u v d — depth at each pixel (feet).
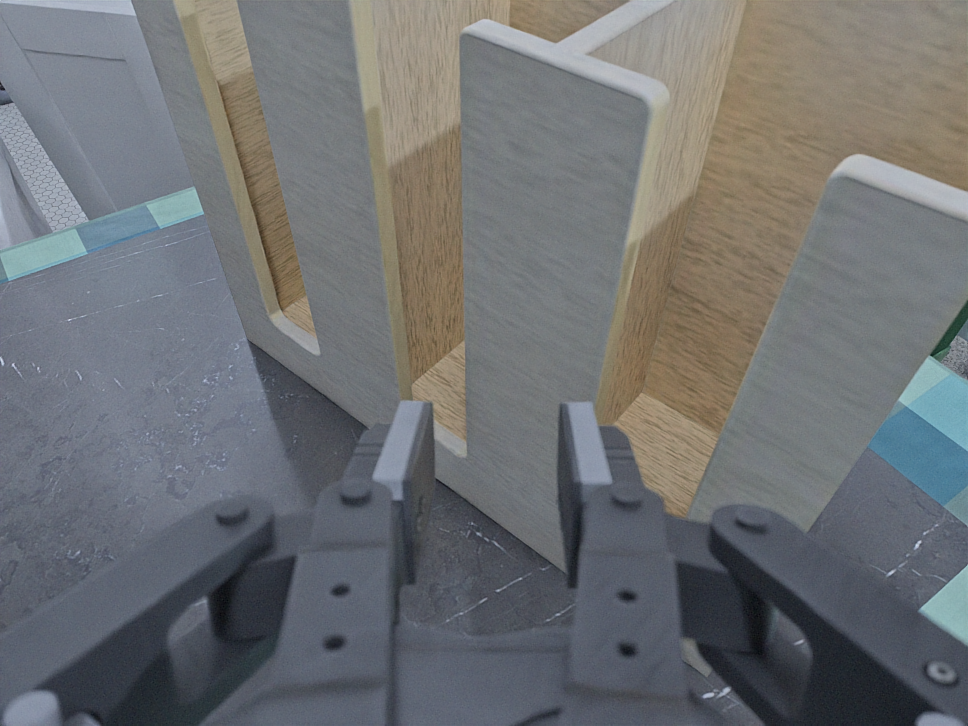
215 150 1.200
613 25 0.709
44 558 1.278
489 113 0.747
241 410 1.505
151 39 1.122
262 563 0.359
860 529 1.333
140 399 1.522
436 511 1.349
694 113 0.962
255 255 1.369
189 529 0.355
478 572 1.269
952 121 0.844
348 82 0.868
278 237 1.524
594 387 0.902
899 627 0.289
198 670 0.353
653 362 1.418
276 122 1.026
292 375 1.571
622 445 0.473
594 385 0.899
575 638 0.260
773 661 0.358
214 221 1.375
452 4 1.048
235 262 1.425
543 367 0.948
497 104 0.733
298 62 0.910
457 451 1.281
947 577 1.271
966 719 0.246
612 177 0.691
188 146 1.258
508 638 0.293
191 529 0.355
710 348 1.299
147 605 0.302
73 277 1.778
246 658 0.364
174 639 1.185
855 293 0.596
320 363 1.443
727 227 1.128
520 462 1.140
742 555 0.337
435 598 1.236
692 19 0.817
